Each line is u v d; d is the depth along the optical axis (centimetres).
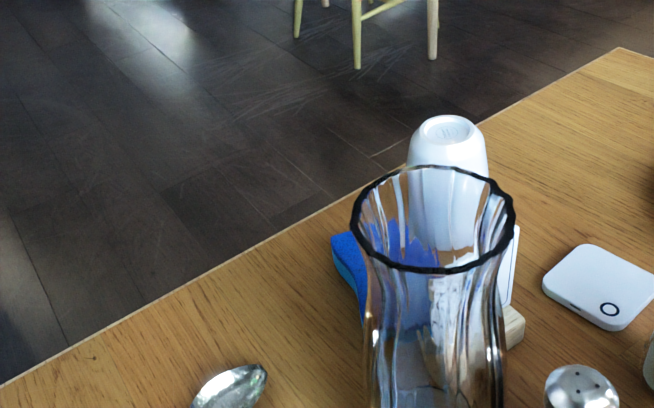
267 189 178.0
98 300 152.8
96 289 155.8
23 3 315.2
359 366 43.4
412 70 219.4
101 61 255.6
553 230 51.1
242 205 173.8
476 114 193.5
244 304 49.0
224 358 45.3
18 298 157.0
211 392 42.5
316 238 53.8
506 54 219.2
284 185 178.4
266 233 163.7
